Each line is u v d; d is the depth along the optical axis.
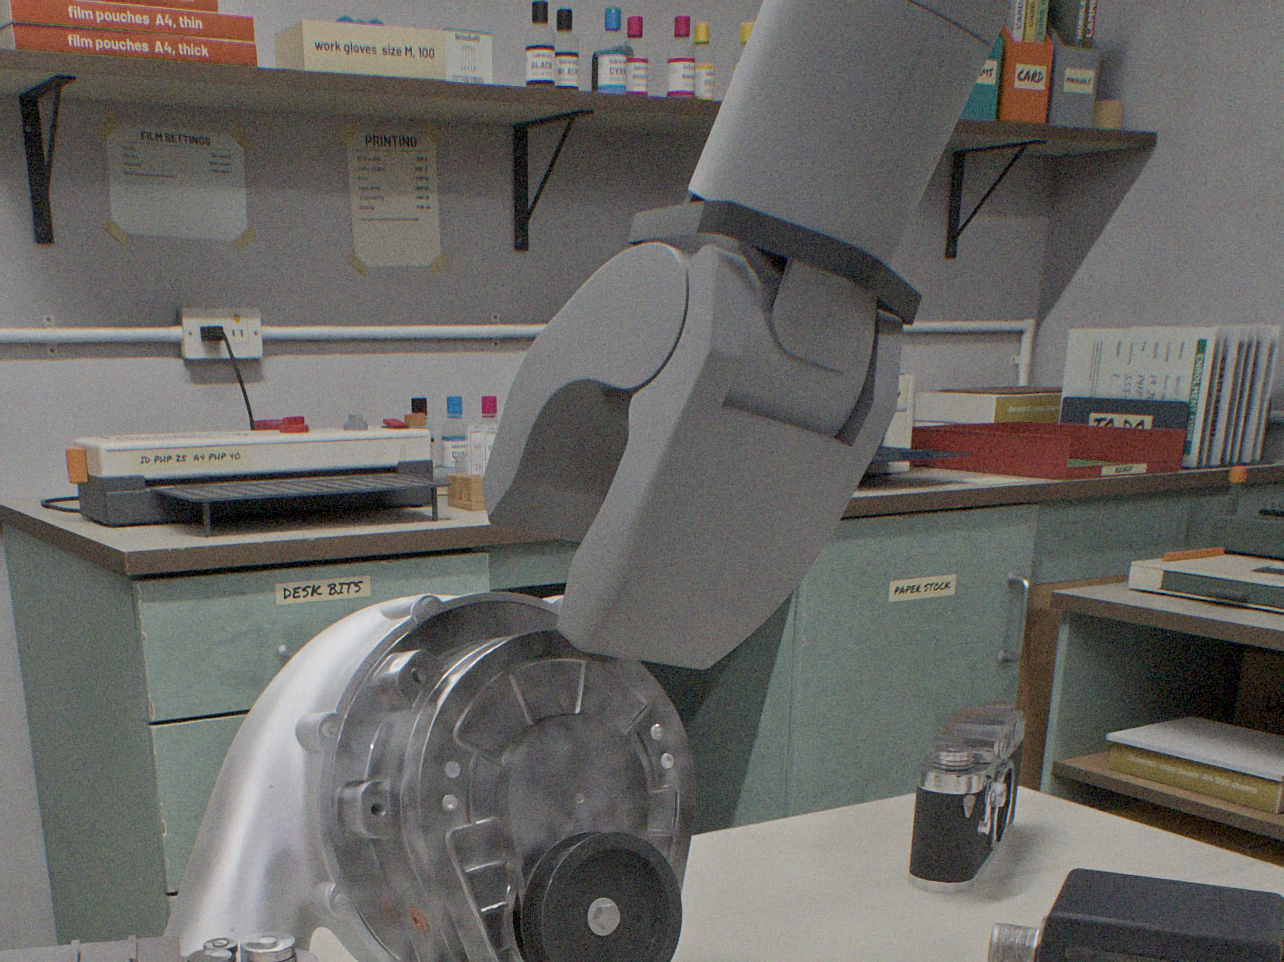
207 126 2.215
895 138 0.432
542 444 0.515
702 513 0.476
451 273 2.464
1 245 2.135
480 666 0.535
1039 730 2.555
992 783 0.740
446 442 2.390
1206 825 2.424
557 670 0.552
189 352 2.278
